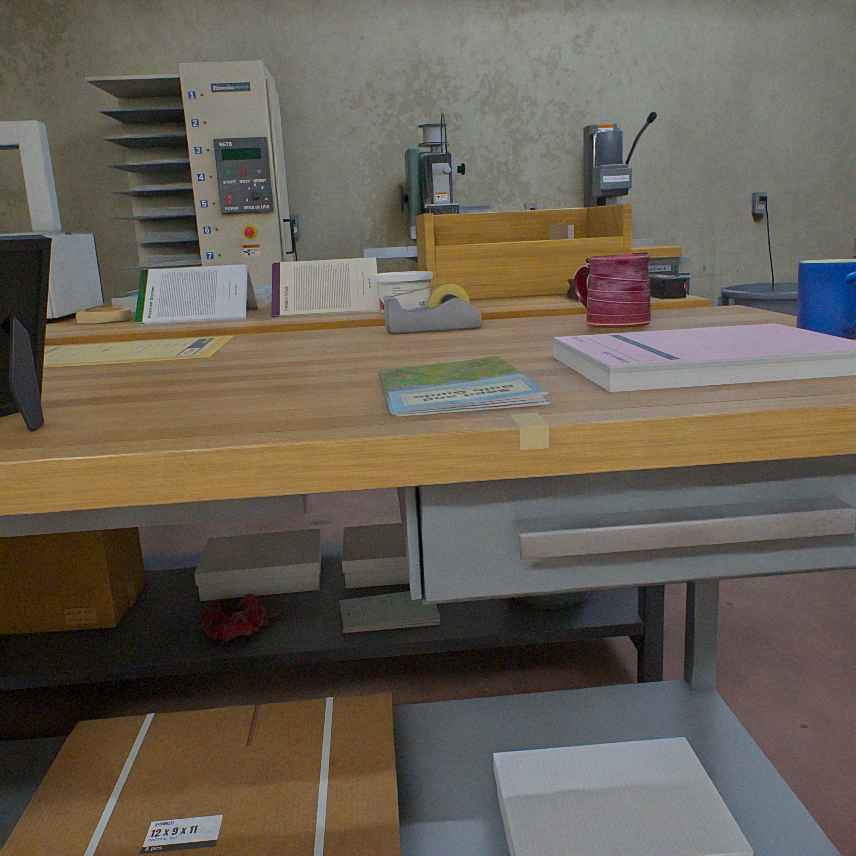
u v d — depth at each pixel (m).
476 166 4.029
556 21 3.902
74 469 0.629
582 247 1.777
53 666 1.692
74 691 1.963
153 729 1.353
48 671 1.673
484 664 1.991
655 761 1.190
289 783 1.204
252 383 0.903
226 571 1.947
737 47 4.000
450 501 0.710
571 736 1.377
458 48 3.894
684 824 1.064
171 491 0.640
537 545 0.690
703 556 0.743
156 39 3.775
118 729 1.358
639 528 0.694
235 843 1.090
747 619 2.146
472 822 1.191
